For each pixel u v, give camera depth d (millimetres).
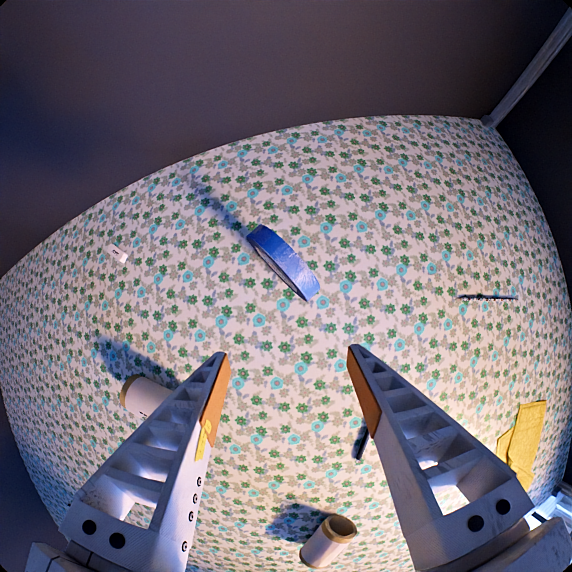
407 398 72
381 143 397
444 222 364
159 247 386
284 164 398
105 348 363
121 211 408
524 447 263
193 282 372
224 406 337
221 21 163
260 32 194
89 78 160
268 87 301
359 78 303
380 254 361
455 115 401
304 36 211
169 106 277
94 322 372
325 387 333
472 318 333
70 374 358
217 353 108
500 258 345
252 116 359
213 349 352
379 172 386
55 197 326
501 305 331
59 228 419
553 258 333
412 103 370
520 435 273
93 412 342
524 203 360
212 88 274
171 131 331
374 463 305
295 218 379
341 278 359
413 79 300
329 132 407
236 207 389
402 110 393
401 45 223
